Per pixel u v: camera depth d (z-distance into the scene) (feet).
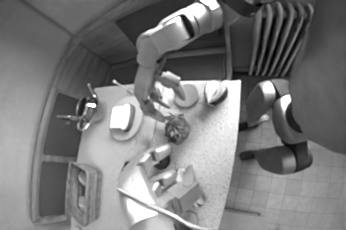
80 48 3.118
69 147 3.056
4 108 1.764
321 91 0.366
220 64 2.323
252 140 3.031
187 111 1.358
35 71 2.312
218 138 1.157
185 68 2.647
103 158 1.750
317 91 0.394
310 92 0.451
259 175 2.742
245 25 2.047
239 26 2.116
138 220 0.314
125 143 1.624
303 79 0.490
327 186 1.852
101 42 3.008
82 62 3.264
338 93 0.270
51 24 2.365
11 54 1.718
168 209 0.415
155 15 1.980
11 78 1.829
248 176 2.855
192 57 2.640
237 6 0.546
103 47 3.230
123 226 1.340
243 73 3.524
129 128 1.555
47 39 2.393
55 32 2.526
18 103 2.048
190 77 2.541
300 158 0.869
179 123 1.090
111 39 2.868
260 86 1.236
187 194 0.447
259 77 3.286
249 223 1.939
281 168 0.985
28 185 2.195
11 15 1.437
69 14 2.224
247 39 2.372
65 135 2.960
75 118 1.533
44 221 2.177
